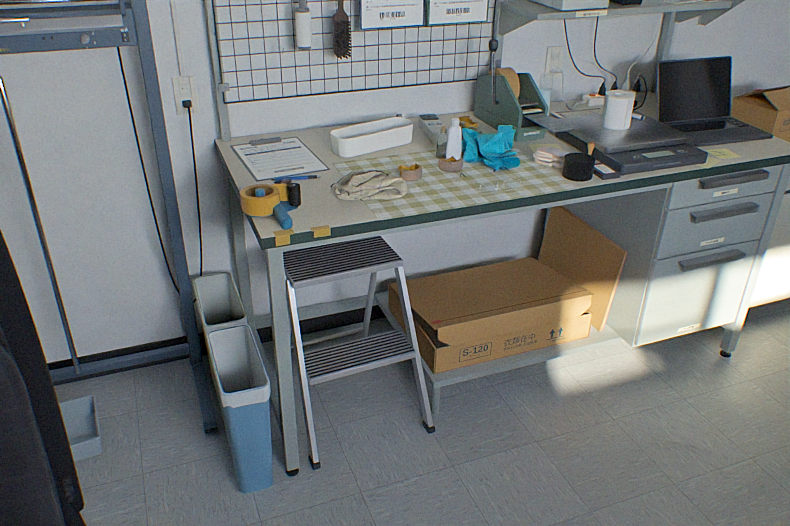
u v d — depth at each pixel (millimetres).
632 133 2247
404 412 2454
